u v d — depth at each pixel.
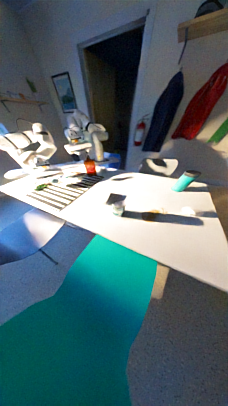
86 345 0.281
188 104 1.138
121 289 0.447
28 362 0.203
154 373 0.477
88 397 0.197
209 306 0.643
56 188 0.674
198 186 0.656
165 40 0.923
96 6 0.927
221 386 0.450
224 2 0.667
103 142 2.402
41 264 0.860
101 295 0.433
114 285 0.459
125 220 0.446
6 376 0.177
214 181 1.770
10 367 0.188
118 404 0.205
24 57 1.315
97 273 0.497
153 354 0.516
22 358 0.205
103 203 0.518
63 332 0.285
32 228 0.718
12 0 1.027
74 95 1.587
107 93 1.820
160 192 0.612
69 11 1.005
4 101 1.331
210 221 0.430
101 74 1.551
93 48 1.727
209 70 0.954
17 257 0.540
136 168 2.257
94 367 0.244
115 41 1.591
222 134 1.228
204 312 0.624
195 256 0.322
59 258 0.894
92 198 0.529
